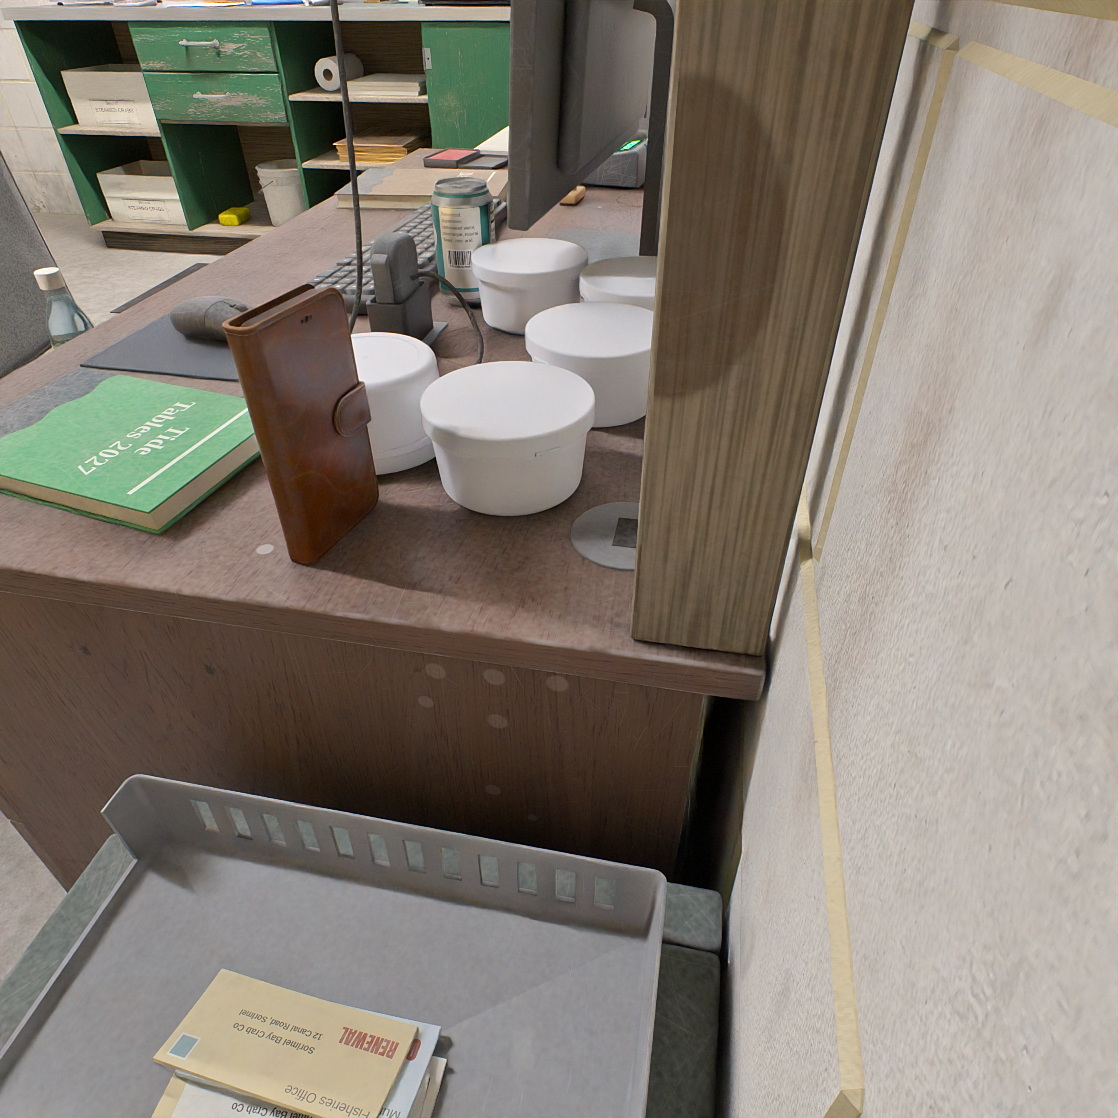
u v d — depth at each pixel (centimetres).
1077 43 13.9
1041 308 13.3
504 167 142.9
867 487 24.8
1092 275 11.7
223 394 61.8
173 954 45.3
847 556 26.5
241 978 43.5
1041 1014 10.6
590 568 47.5
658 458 34.8
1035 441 12.9
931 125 22.9
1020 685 12.4
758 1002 32.6
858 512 25.6
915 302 21.7
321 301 42.7
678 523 36.8
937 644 16.5
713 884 59.8
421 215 107.6
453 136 290.7
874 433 24.7
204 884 48.8
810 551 35.8
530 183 66.6
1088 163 12.2
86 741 61.8
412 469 57.1
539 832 56.4
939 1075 13.7
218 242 344.5
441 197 77.4
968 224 17.8
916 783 16.7
